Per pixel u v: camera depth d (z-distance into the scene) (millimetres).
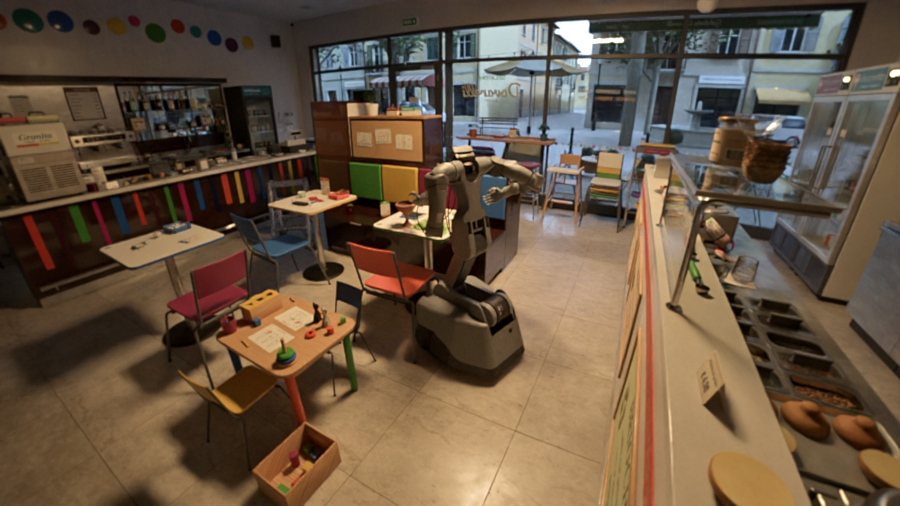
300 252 3846
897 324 1939
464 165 1939
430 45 26468
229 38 5603
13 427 1627
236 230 4231
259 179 4395
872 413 735
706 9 2775
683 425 510
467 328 2019
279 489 1401
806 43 16276
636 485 664
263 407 1846
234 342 1649
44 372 2007
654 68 17841
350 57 30517
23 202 2577
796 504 390
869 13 3035
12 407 1744
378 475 1505
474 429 1745
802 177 3498
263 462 1400
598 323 2597
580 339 2423
